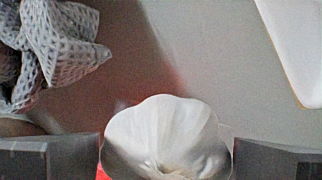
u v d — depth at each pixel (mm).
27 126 489
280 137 425
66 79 400
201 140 253
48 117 492
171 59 424
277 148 209
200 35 407
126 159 253
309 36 343
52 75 390
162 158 248
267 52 396
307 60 343
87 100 468
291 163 196
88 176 245
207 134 255
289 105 410
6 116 508
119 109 462
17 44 403
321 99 342
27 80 426
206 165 255
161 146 249
